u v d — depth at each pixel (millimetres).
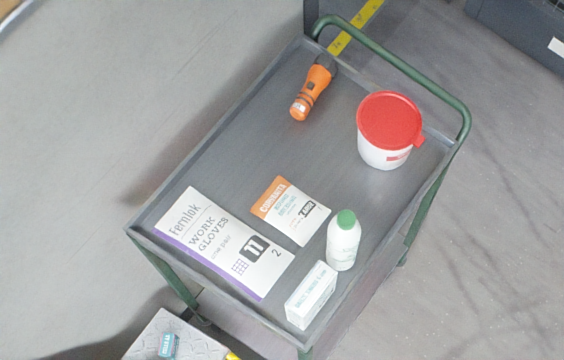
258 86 1139
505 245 2139
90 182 983
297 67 1179
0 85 708
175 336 1381
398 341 1998
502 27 2250
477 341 2049
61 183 919
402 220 1131
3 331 1026
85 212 1023
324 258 1114
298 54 1185
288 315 1033
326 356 1643
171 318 1431
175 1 892
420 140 1088
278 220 1094
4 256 907
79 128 878
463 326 2051
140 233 1061
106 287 1260
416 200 1143
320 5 2191
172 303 1664
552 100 2295
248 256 1063
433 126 1181
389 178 1169
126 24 831
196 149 1083
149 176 1136
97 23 783
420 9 2266
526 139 2241
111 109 916
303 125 1158
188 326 1434
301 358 1156
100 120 909
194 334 1433
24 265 964
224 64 1126
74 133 875
